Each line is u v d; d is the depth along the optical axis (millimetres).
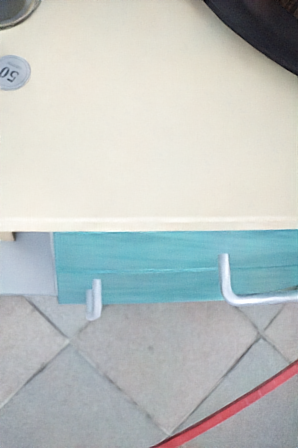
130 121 277
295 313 1109
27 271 1025
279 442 1024
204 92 283
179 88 283
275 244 345
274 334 1097
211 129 277
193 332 1100
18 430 1037
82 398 1059
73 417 1048
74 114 277
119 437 1035
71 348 1089
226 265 378
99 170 269
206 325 1104
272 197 267
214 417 860
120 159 271
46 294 1014
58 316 1108
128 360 1083
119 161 271
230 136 276
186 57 289
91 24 294
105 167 270
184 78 285
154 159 271
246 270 499
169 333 1099
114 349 1089
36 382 1068
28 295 1119
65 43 290
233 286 691
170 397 1060
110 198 265
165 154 272
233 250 365
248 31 283
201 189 267
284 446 1020
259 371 1074
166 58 288
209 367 1078
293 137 277
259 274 545
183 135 275
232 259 414
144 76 285
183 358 1084
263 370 1074
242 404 866
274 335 1096
